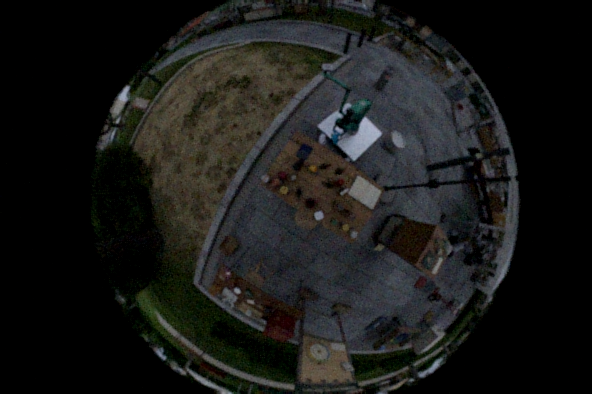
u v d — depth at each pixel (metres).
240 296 1.299
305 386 0.342
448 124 1.797
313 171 1.213
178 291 2.071
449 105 1.728
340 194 1.140
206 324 2.087
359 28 1.552
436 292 1.972
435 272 0.865
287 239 2.041
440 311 1.990
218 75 1.584
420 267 0.879
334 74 1.895
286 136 1.986
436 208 1.925
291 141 1.243
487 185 1.046
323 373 0.584
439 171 1.891
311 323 2.100
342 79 1.898
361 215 1.247
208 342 2.138
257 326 2.023
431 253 0.849
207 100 1.665
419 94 1.812
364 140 1.407
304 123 1.966
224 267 1.289
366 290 2.033
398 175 1.943
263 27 1.808
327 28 1.760
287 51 1.730
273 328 0.990
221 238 2.080
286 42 1.758
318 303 2.071
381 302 2.035
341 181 1.059
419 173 1.921
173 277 2.022
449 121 1.784
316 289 2.060
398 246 1.272
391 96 1.871
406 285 2.004
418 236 1.050
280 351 2.020
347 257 2.021
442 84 1.655
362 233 2.000
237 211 2.050
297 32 1.820
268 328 1.001
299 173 1.252
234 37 1.861
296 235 2.034
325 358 0.848
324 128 1.418
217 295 2.149
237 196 2.041
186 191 1.861
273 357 1.681
